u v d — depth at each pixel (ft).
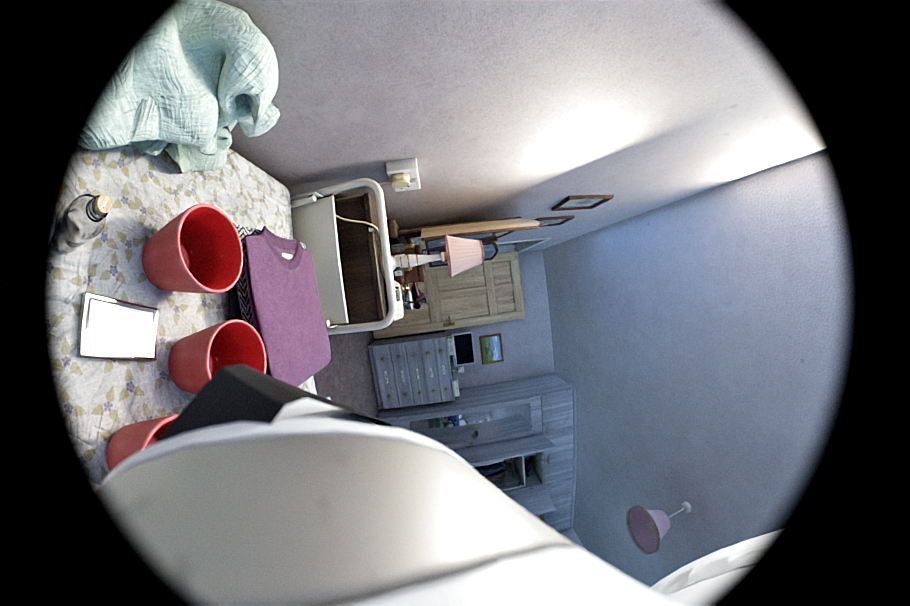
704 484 3.523
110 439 0.420
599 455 7.862
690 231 3.945
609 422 7.287
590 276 7.777
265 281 1.226
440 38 0.937
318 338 1.701
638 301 5.738
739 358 3.102
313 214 2.166
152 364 0.680
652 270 5.142
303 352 1.475
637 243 5.499
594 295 7.687
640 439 5.783
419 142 1.877
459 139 1.904
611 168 2.649
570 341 9.653
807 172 1.540
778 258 2.295
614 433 7.007
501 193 3.322
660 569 4.062
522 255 11.208
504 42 0.981
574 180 3.018
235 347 1.021
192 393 0.795
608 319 7.085
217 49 0.527
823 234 1.512
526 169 2.607
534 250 11.177
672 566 3.701
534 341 11.387
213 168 0.991
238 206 1.303
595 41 0.928
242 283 1.182
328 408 0.208
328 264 2.177
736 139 1.643
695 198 3.671
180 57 0.406
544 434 9.479
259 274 1.181
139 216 0.651
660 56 0.937
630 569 5.272
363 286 2.623
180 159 0.794
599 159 2.408
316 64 0.952
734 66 0.800
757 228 2.577
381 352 9.532
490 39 0.961
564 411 9.483
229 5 0.476
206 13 0.426
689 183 3.095
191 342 0.768
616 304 6.638
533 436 9.356
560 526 9.764
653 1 0.599
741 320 3.060
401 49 0.975
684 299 4.321
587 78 1.226
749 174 2.453
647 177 2.926
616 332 6.756
